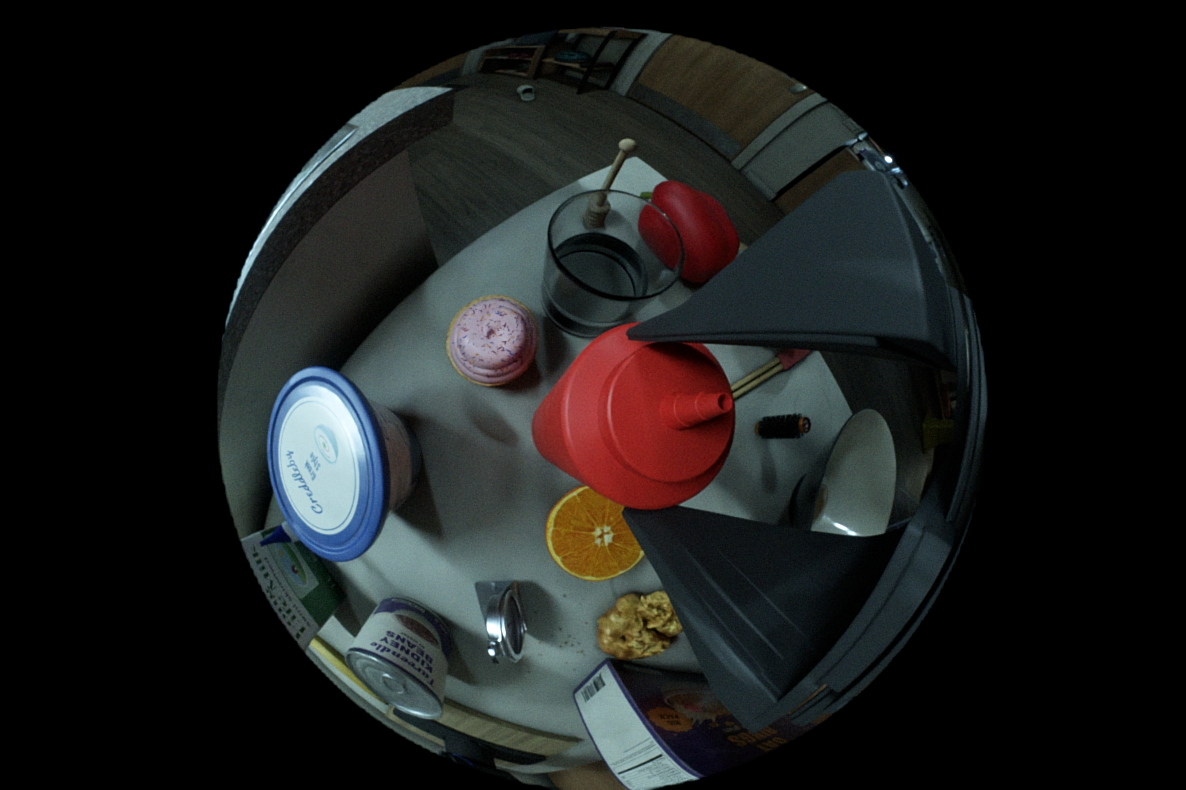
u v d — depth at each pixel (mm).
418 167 914
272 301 93
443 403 228
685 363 88
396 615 166
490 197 987
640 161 291
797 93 447
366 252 164
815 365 321
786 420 250
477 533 226
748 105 823
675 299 280
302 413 105
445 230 940
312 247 104
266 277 72
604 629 229
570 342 255
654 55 713
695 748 91
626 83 1088
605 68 928
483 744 157
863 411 227
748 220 1271
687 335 61
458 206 956
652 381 85
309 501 102
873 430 250
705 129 1192
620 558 218
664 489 95
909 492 1596
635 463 83
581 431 91
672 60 712
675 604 67
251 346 88
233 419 83
